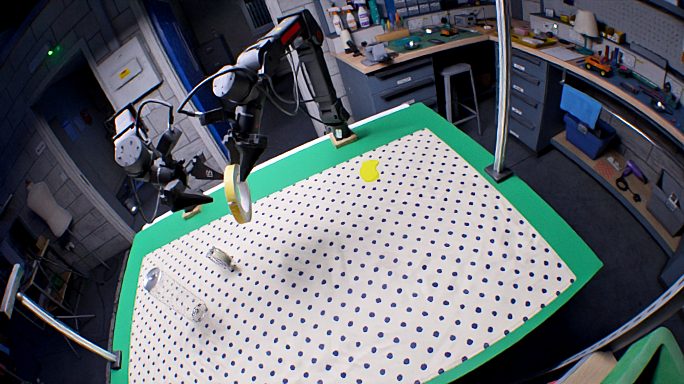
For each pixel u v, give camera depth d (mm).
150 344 551
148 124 1872
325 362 453
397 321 477
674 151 801
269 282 618
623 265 999
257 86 480
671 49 504
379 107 1746
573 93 1103
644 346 114
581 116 1115
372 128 962
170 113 409
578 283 390
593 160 1414
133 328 600
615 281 972
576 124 1426
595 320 905
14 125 1089
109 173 3718
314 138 2850
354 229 664
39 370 1330
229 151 548
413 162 775
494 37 1518
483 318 427
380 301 516
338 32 1808
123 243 2452
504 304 430
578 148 1526
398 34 1816
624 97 764
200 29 3892
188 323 582
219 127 2453
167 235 871
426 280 519
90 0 964
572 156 1529
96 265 2459
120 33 1313
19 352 1561
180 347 533
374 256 595
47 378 1255
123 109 563
